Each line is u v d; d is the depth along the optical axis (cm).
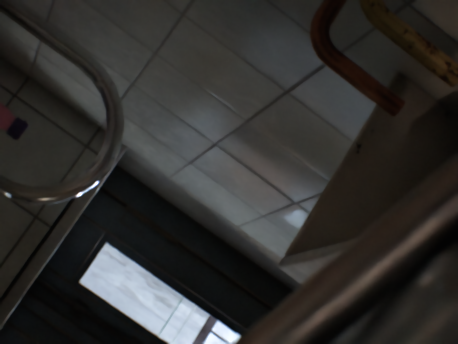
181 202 176.2
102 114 154.5
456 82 71.1
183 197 172.6
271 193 140.9
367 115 101.7
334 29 90.3
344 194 86.1
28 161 157.1
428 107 90.3
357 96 99.3
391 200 87.4
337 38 91.4
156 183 174.7
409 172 88.4
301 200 136.2
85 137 160.7
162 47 117.2
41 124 158.8
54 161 158.4
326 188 85.9
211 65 113.5
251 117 120.3
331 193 85.7
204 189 158.2
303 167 124.9
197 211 175.3
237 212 158.8
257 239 165.8
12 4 113.7
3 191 109.8
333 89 101.0
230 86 115.7
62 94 157.5
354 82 80.1
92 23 123.3
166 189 174.4
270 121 118.0
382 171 87.6
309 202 135.0
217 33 105.2
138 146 158.4
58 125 159.7
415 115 89.7
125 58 127.4
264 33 99.0
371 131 88.0
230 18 100.4
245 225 162.7
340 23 88.7
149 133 149.2
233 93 117.0
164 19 109.9
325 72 98.7
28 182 156.5
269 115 116.5
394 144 88.5
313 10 89.4
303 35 94.6
